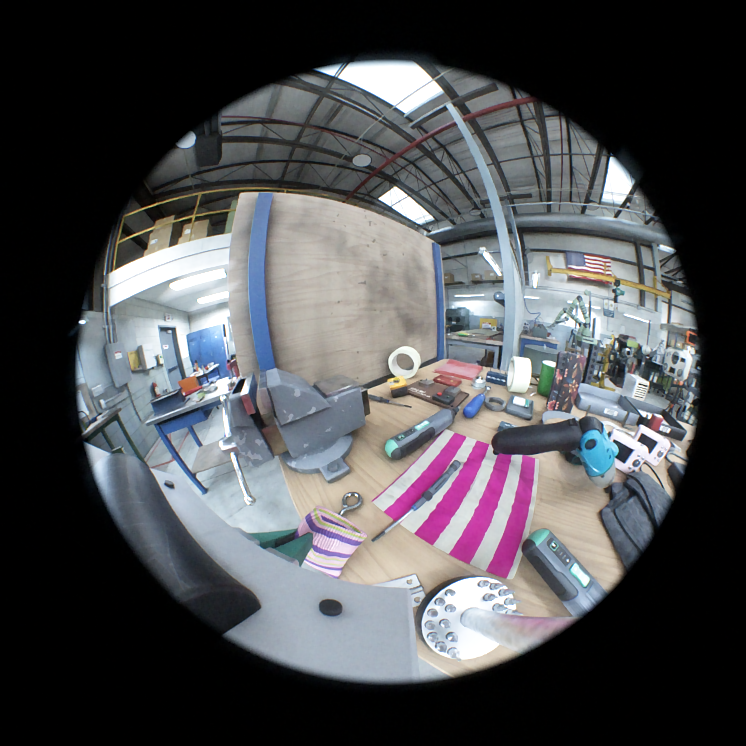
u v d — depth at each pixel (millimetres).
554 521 69
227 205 1376
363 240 405
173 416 421
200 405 592
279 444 197
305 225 279
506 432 188
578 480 95
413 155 1783
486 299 5034
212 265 1027
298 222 263
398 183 2234
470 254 4892
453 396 397
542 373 341
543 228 2335
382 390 481
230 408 127
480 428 277
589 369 1193
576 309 2435
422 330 691
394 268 514
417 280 607
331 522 90
